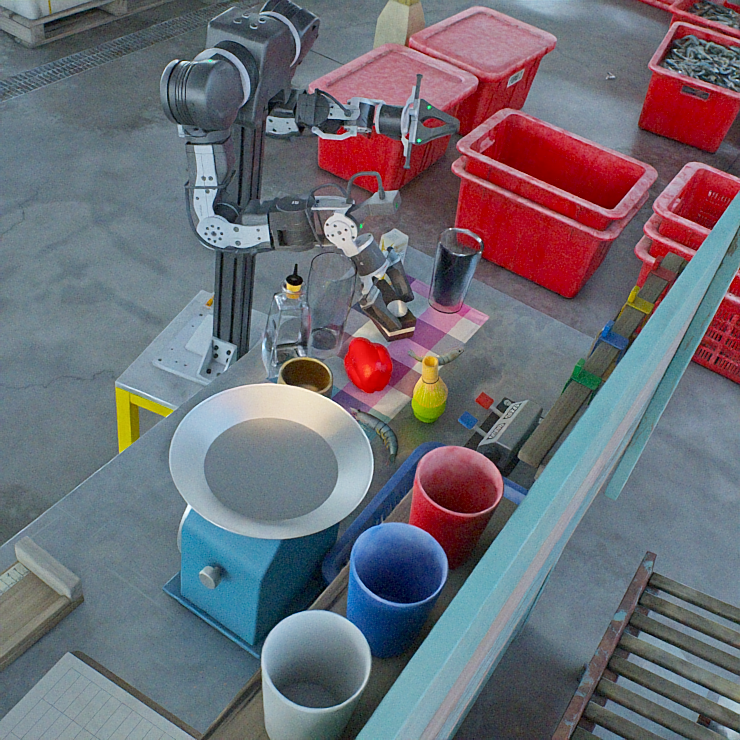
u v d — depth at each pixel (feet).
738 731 5.099
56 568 3.609
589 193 10.754
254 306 9.411
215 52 4.665
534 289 10.422
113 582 3.786
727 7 16.762
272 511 3.257
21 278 9.157
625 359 3.071
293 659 2.449
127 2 14.313
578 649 6.997
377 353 4.780
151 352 6.458
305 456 3.474
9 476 7.349
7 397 7.965
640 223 11.896
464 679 2.896
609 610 7.310
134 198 10.500
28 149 10.903
